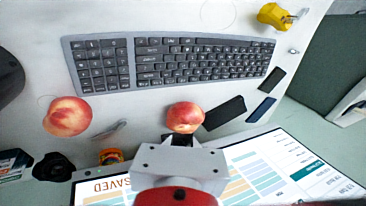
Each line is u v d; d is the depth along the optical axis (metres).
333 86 0.666
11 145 0.298
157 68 0.285
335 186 0.267
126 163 0.315
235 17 0.287
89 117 0.260
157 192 0.129
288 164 0.316
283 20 0.261
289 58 0.434
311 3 0.322
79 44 0.211
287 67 0.460
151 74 0.289
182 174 0.167
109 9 0.207
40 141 0.320
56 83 0.253
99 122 0.348
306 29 0.376
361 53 0.548
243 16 0.290
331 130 0.648
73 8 0.189
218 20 0.281
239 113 0.500
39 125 0.293
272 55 0.377
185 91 0.377
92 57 0.231
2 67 0.165
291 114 0.763
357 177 0.439
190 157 0.199
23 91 0.237
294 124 0.688
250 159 0.333
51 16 0.186
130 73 0.279
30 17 0.178
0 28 0.175
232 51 0.319
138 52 0.254
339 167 0.470
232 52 0.321
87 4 0.192
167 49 0.269
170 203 0.115
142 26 0.244
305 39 0.402
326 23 0.620
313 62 0.726
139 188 0.181
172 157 0.196
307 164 0.313
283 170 0.302
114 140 0.405
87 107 0.262
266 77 0.450
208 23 0.279
